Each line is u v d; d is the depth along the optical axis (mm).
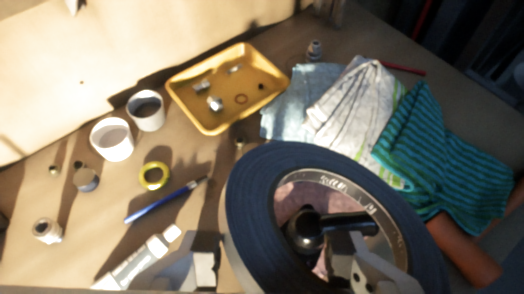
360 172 207
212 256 128
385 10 1085
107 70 582
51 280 478
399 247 173
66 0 428
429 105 555
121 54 578
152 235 513
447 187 530
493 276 427
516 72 1512
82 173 548
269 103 624
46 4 447
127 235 513
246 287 128
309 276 134
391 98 550
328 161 203
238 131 616
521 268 1332
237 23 704
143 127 604
